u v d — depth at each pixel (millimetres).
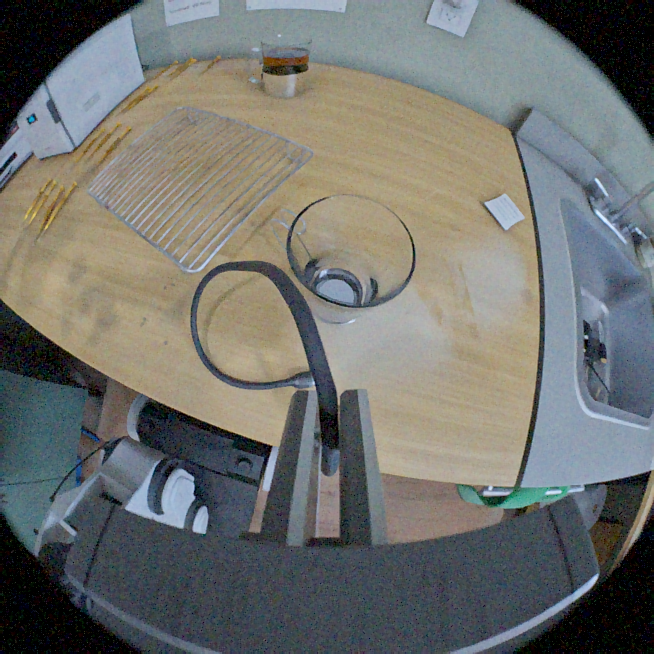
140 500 390
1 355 451
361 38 340
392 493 1052
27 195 280
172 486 463
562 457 255
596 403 276
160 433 833
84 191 287
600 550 493
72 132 270
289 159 319
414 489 1062
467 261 304
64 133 250
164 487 444
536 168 388
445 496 1061
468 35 253
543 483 245
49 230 266
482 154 368
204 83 368
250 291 271
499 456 251
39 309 238
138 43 302
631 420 277
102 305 251
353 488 56
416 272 293
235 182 303
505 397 268
